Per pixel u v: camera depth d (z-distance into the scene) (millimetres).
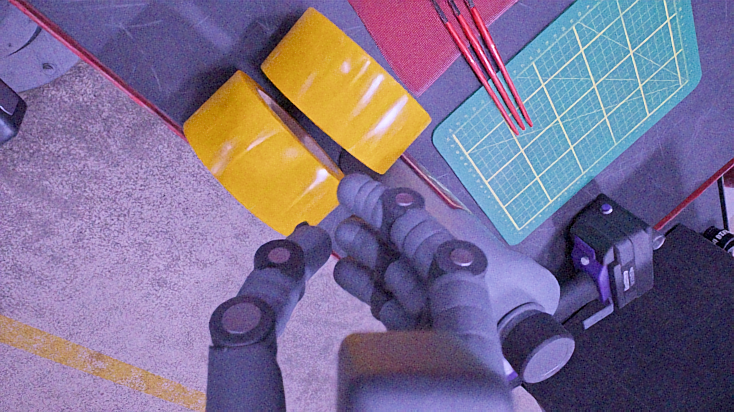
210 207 1505
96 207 1361
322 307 1930
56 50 1094
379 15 379
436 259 157
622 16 478
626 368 722
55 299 1453
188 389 1864
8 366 1503
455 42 418
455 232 307
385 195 182
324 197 313
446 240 165
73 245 1390
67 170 1280
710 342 682
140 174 1364
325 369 2136
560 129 524
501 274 293
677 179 675
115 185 1352
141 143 1322
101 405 1732
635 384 704
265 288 183
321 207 319
